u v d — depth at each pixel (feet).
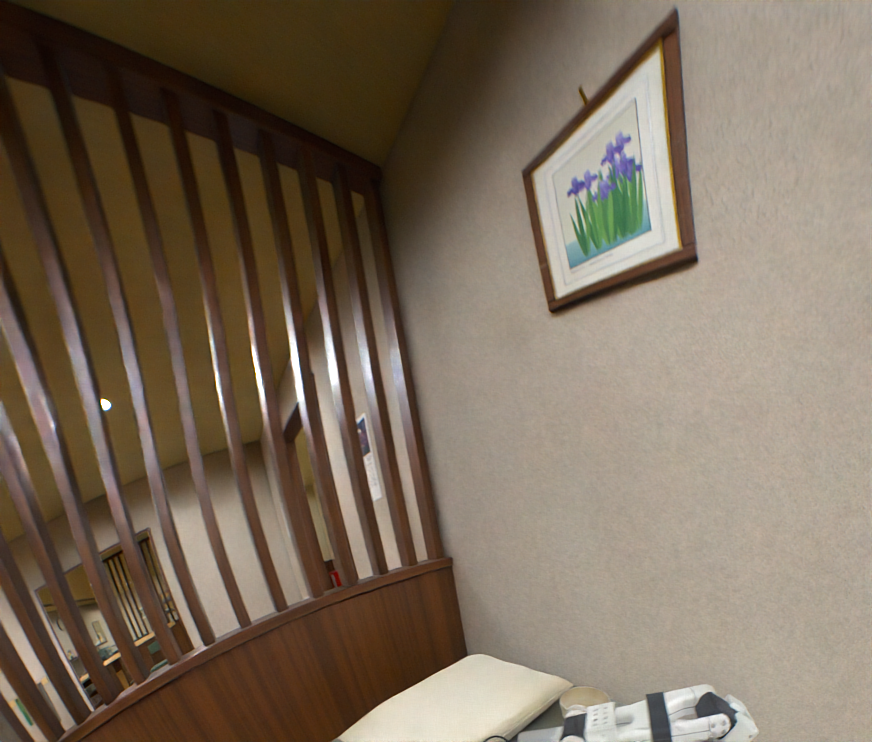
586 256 0.665
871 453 0.514
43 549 0.803
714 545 1.424
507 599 2.958
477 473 2.386
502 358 1.535
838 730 1.227
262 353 1.215
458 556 3.150
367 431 3.053
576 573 2.262
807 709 1.367
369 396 2.061
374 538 2.662
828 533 0.885
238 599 2.076
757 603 1.387
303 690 2.704
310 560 2.363
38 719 1.057
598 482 1.734
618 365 1.129
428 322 1.601
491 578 2.969
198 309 1.287
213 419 4.168
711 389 0.898
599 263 0.669
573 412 1.529
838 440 0.600
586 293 0.848
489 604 3.182
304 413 1.775
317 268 0.979
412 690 2.252
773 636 1.391
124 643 1.513
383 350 2.096
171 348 0.769
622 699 2.517
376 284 1.491
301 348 1.371
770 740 1.645
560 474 1.888
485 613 3.299
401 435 2.730
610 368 1.172
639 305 0.775
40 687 4.130
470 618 3.532
